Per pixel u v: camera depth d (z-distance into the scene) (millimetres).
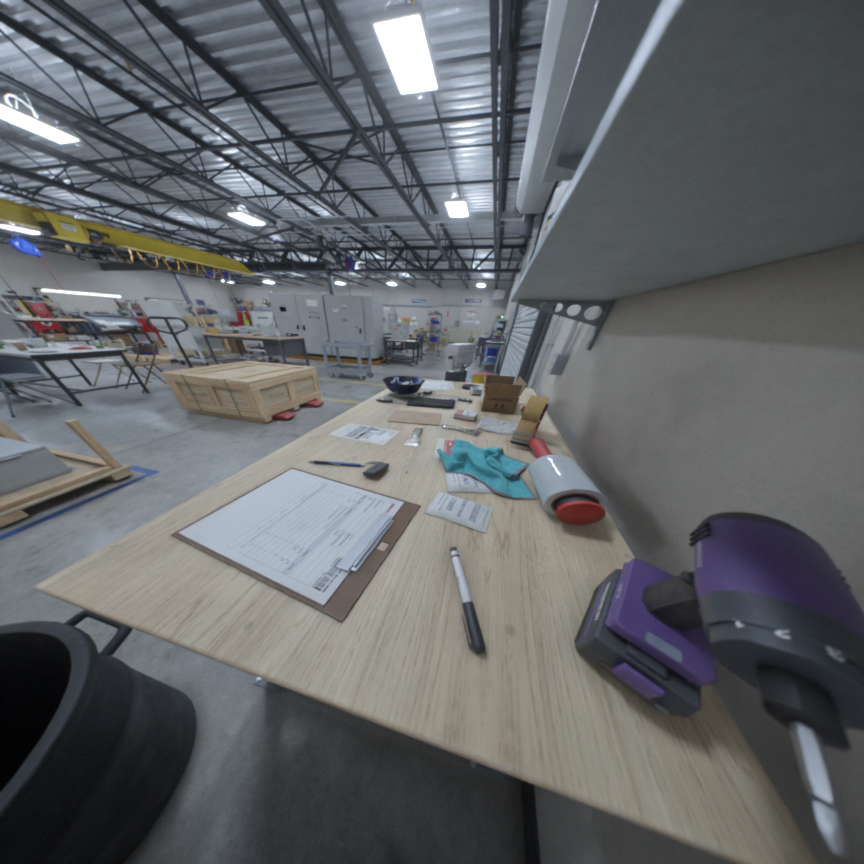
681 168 142
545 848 477
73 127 3399
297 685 229
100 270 11019
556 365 1068
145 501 1462
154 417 2629
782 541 166
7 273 8991
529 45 2151
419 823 557
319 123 3188
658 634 220
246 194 5150
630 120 112
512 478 556
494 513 452
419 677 237
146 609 281
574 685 237
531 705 223
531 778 187
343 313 5878
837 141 118
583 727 212
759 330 317
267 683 755
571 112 484
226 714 696
